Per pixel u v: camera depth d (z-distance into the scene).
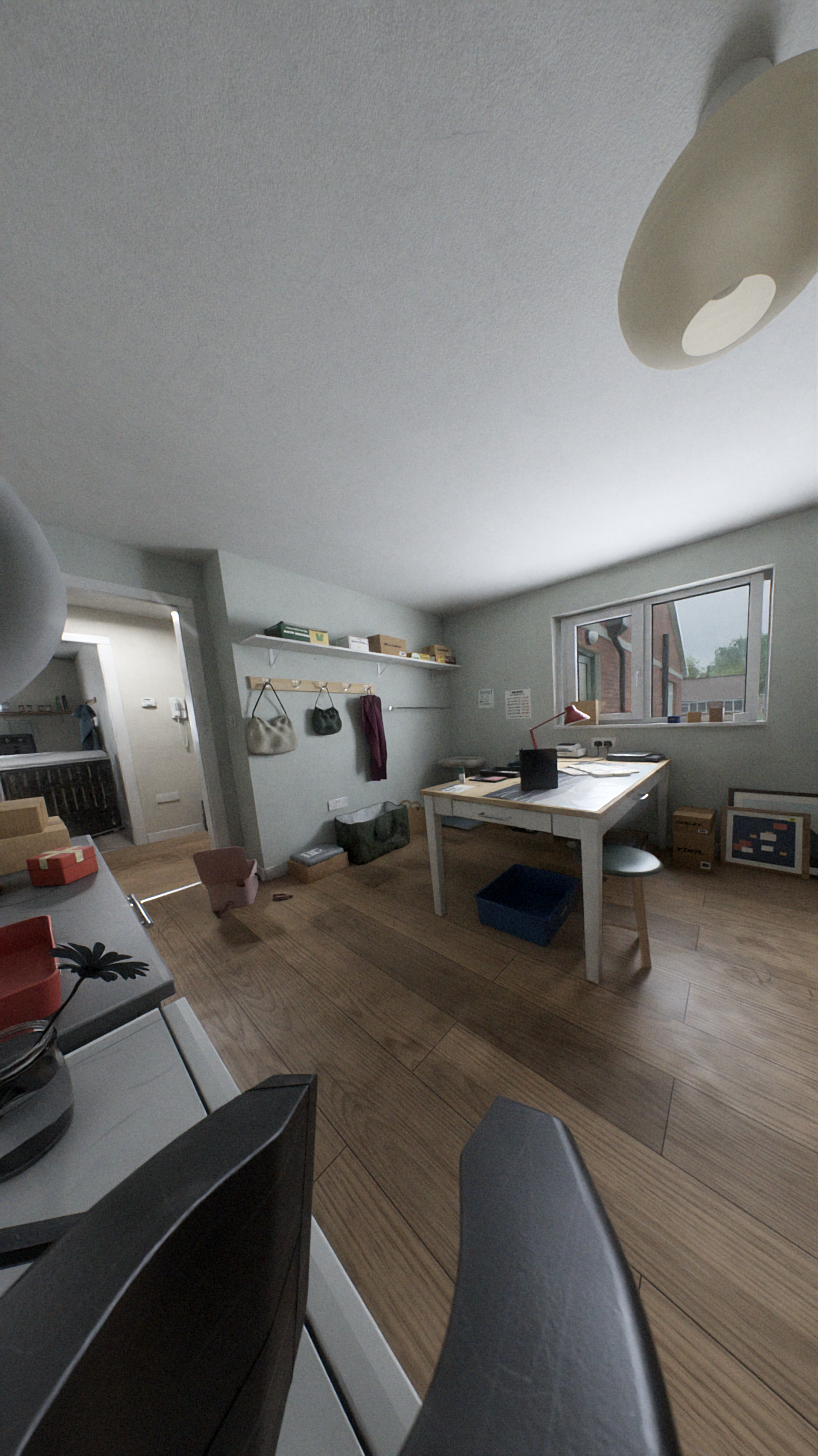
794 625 1.694
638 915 1.156
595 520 1.626
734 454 1.244
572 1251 0.052
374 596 2.465
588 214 0.631
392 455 1.177
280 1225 0.071
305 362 0.864
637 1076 0.812
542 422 1.072
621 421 1.081
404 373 0.903
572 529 1.696
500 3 0.441
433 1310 0.502
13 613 0.169
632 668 2.229
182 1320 0.054
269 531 1.596
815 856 1.700
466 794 1.333
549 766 1.347
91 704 3.541
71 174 0.560
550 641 2.473
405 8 0.442
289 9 0.439
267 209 0.607
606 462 1.255
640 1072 0.821
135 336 0.791
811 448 1.231
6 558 0.167
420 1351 0.470
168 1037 0.282
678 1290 0.510
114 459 1.140
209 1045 0.275
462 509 1.495
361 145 0.545
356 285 0.718
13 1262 0.148
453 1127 0.727
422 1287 0.523
